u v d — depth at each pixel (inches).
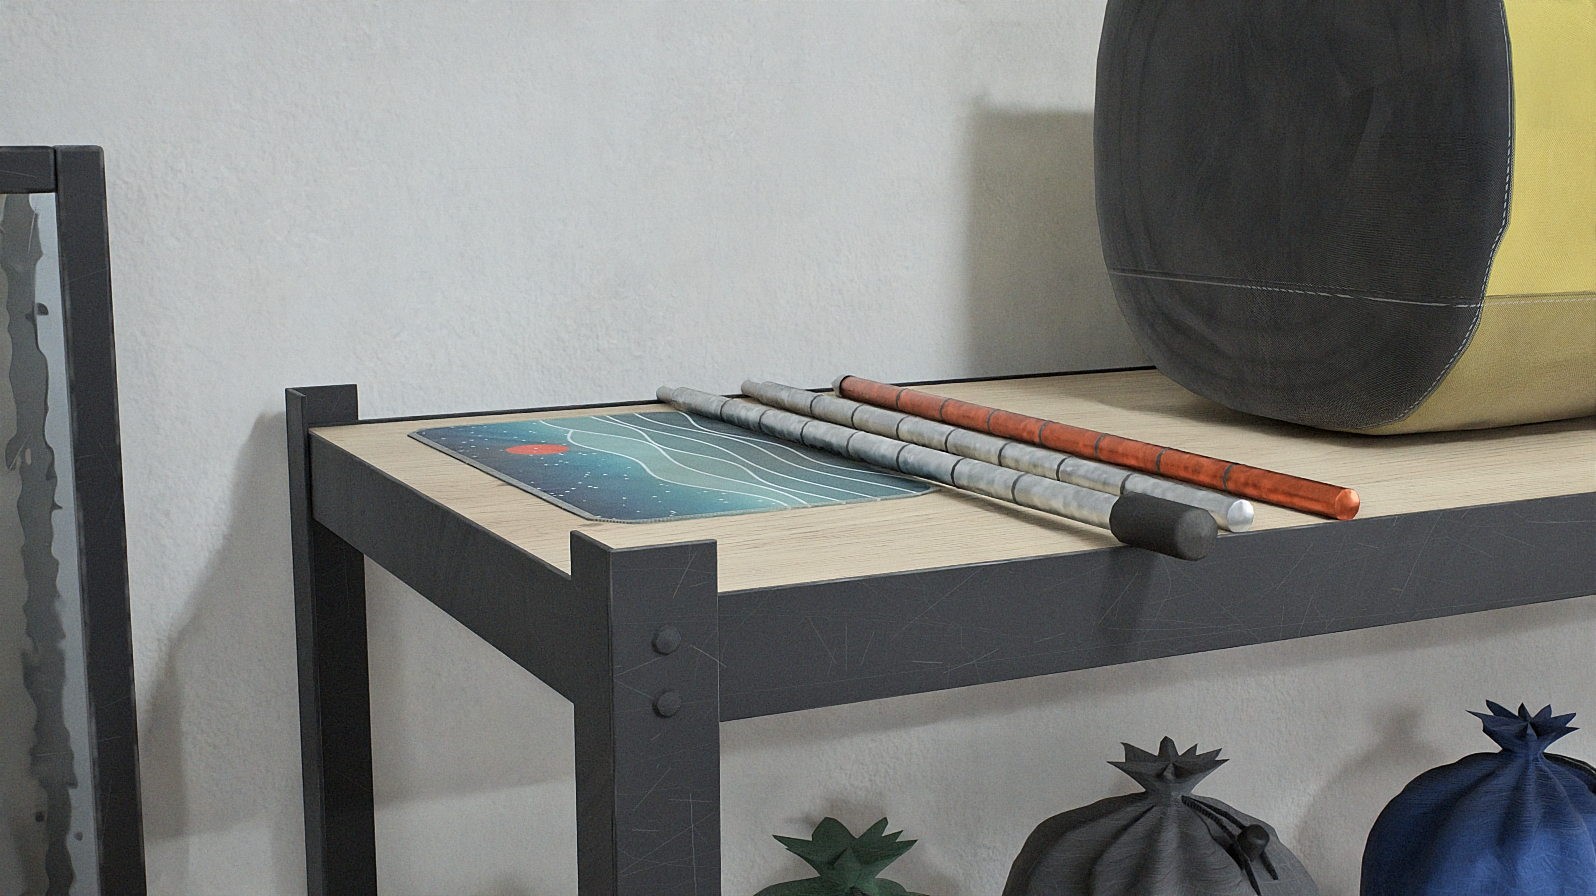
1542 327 35.22
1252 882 36.66
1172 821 37.20
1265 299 38.05
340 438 38.47
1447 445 36.95
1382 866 40.09
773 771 46.81
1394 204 35.00
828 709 47.23
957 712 48.85
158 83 38.73
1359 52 35.42
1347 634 54.05
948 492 32.45
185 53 38.87
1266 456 35.82
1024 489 30.15
